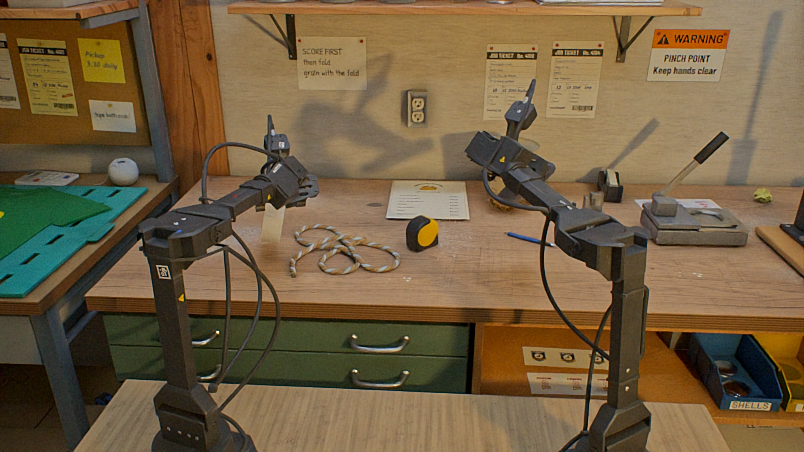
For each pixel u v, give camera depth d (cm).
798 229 147.2
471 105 180.0
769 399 134.3
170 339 91.5
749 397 139.3
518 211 165.8
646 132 180.3
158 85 182.9
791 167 182.1
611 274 85.2
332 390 123.2
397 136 185.1
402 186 180.9
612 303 86.7
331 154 188.7
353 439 111.0
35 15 139.0
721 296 125.9
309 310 124.9
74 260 140.5
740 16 165.8
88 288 154.3
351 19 171.9
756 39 168.0
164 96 182.5
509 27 170.4
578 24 169.0
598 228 89.8
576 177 187.2
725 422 134.5
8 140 187.8
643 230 86.5
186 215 92.2
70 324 146.0
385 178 190.9
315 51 176.0
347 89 180.0
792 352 152.0
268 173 108.7
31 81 179.6
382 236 151.8
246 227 156.7
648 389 142.4
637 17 167.4
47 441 177.9
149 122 178.4
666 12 141.4
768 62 170.3
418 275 134.0
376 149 187.2
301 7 145.5
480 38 172.0
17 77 179.4
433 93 179.2
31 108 183.0
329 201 172.4
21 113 183.9
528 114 113.9
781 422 133.6
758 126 177.7
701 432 112.5
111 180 181.7
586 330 164.1
